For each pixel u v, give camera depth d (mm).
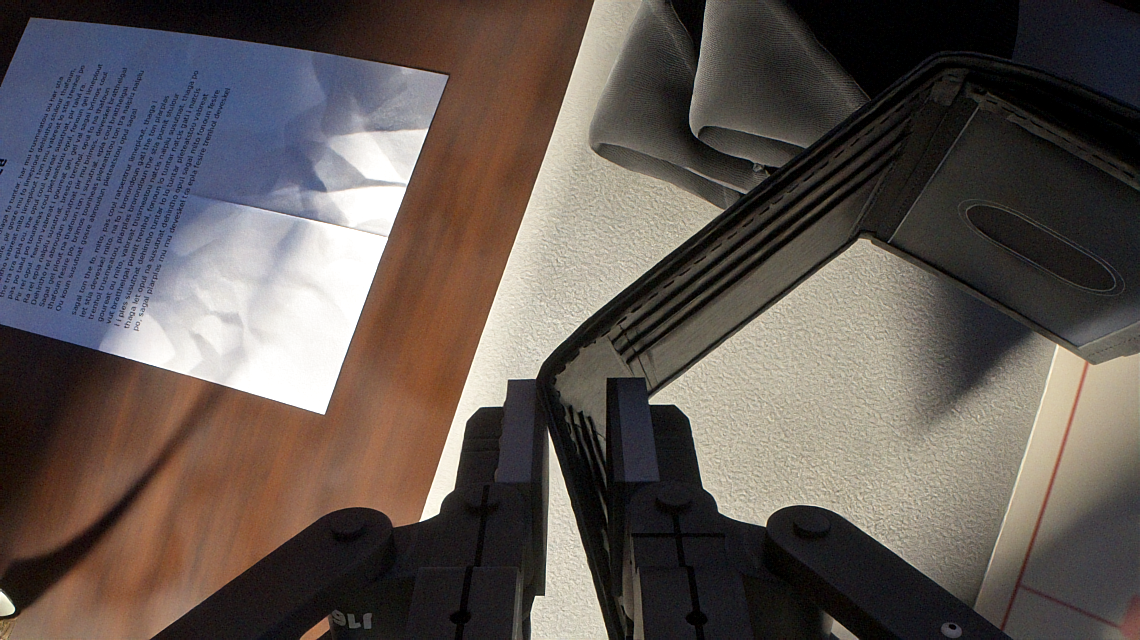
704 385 278
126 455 320
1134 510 248
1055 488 254
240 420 311
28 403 328
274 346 308
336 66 301
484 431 159
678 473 143
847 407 269
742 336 275
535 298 287
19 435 329
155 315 316
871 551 117
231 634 118
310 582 124
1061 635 254
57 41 323
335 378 303
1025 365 256
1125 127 118
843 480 270
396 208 298
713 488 278
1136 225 137
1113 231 144
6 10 329
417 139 296
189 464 315
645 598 107
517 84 288
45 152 325
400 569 133
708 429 278
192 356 314
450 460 294
